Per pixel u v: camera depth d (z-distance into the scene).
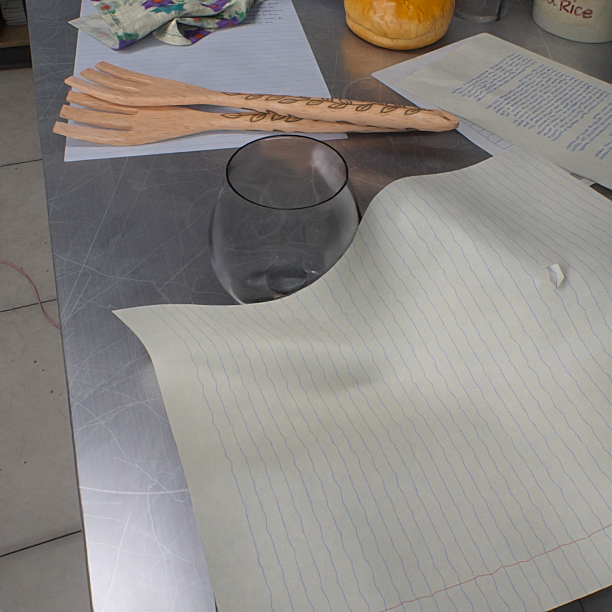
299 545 0.240
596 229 0.295
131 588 0.238
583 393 0.274
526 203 0.308
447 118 0.418
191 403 0.293
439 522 0.253
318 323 0.279
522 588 0.238
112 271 0.349
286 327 0.282
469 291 0.286
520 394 0.290
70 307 0.330
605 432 0.259
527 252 0.277
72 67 0.499
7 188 1.703
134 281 0.345
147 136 0.428
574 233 0.292
